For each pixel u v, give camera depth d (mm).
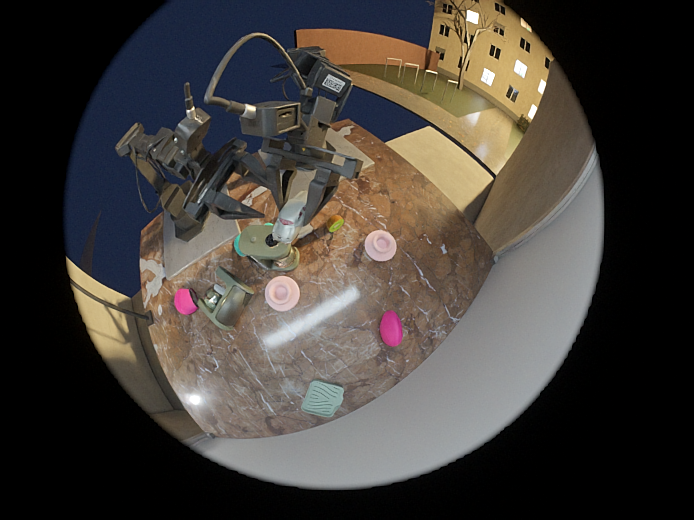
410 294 434
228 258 482
